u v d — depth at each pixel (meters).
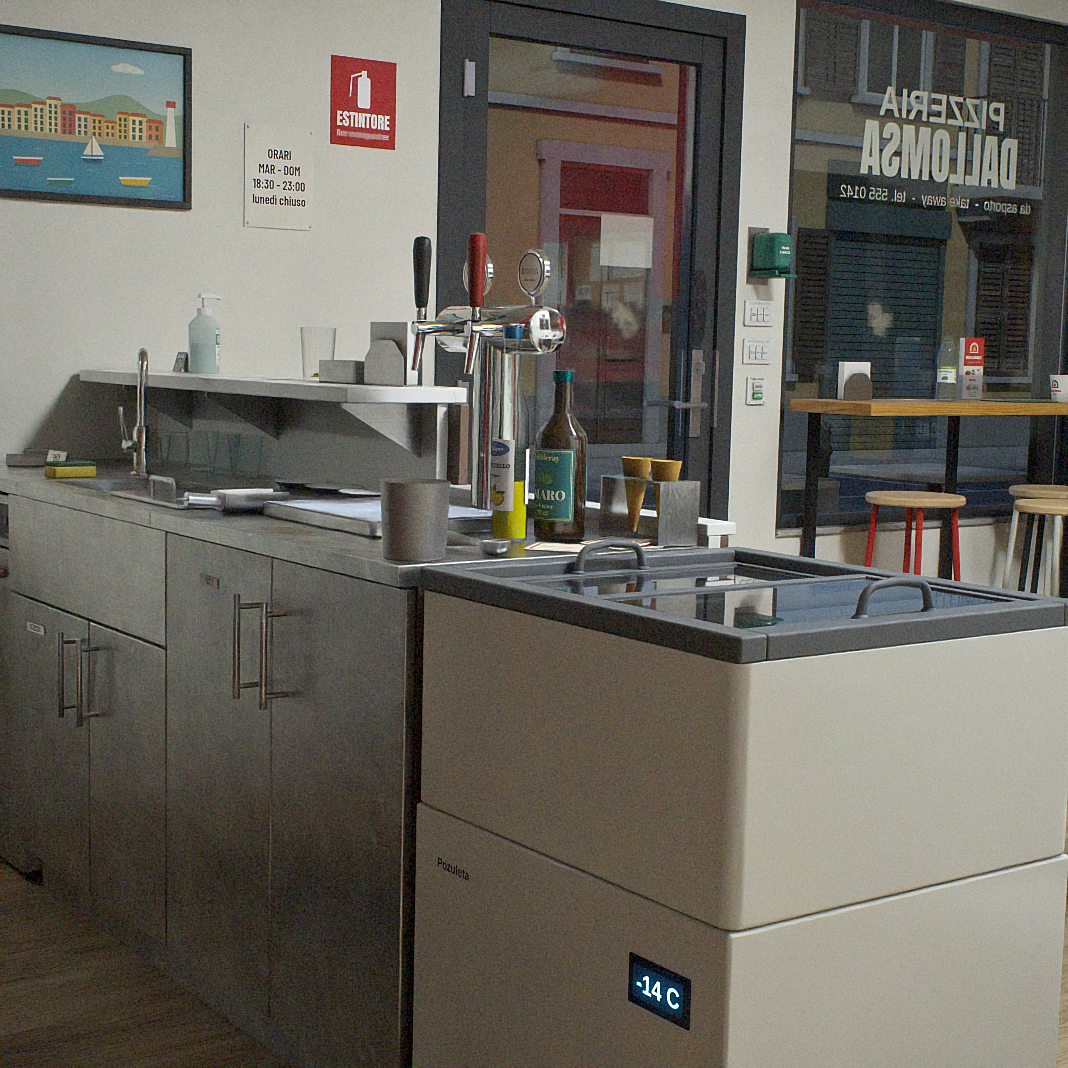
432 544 2.460
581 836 2.130
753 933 1.939
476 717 2.306
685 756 1.965
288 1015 2.770
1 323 4.175
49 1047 2.977
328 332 4.690
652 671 2.005
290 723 2.718
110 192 4.290
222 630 2.899
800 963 1.988
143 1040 3.016
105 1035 3.034
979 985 2.180
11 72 4.119
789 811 1.952
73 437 4.308
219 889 2.955
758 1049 1.963
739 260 5.516
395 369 3.348
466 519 2.828
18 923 3.597
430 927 2.424
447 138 4.829
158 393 4.187
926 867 2.098
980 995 2.184
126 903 3.289
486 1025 2.320
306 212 4.610
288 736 2.726
